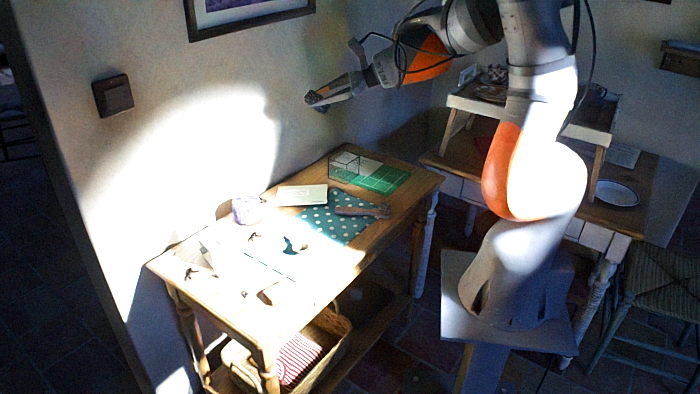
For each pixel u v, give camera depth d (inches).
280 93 53.17
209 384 56.31
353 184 57.47
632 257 63.99
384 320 66.38
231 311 39.00
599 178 60.53
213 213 50.81
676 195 68.77
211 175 48.61
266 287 41.62
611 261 54.45
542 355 69.91
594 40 34.06
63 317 74.87
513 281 39.37
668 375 59.60
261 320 38.21
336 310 60.68
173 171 44.19
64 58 31.96
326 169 60.68
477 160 64.35
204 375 54.93
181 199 46.25
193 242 47.05
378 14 64.27
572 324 75.35
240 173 52.26
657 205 71.39
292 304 39.87
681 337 69.10
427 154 65.67
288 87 53.96
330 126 64.09
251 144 52.12
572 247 84.72
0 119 106.23
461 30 37.20
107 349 69.67
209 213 50.29
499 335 40.58
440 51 43.17
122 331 47.82
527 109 33.30
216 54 43.58
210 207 50.11
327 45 57.25
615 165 63.91
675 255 64.29
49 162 37.09
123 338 49.20
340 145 67.97
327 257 45.24
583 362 68.53
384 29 66.95
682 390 63.10
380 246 52.50
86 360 67.56
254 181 54.76
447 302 44.16
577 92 61.46
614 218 52.32
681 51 55.52
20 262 86.53
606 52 66.51
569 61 31.41
